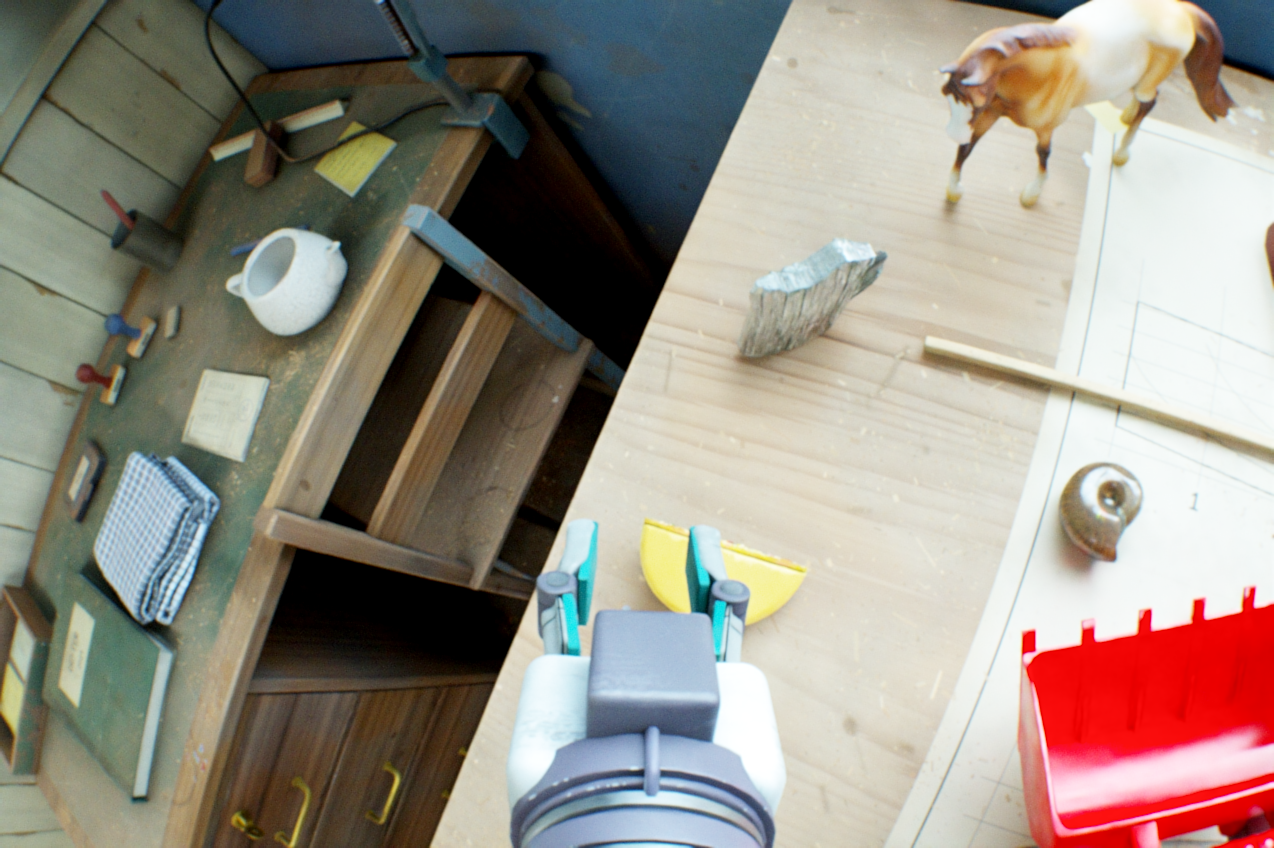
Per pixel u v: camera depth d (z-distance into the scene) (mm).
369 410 1092
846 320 384
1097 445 318
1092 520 288
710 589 263
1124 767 247
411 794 1079
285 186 865
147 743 667
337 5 807
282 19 875
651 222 1192
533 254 1380
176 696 684
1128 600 292
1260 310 298
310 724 814
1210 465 292
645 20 677
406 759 1038
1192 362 308
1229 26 354
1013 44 234
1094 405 323
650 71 768
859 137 413
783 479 371
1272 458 278
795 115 434
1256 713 231
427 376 1068
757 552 347
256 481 718
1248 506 278
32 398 859
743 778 154
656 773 143
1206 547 283
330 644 966
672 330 419
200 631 693
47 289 835
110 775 660
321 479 659
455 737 1160
